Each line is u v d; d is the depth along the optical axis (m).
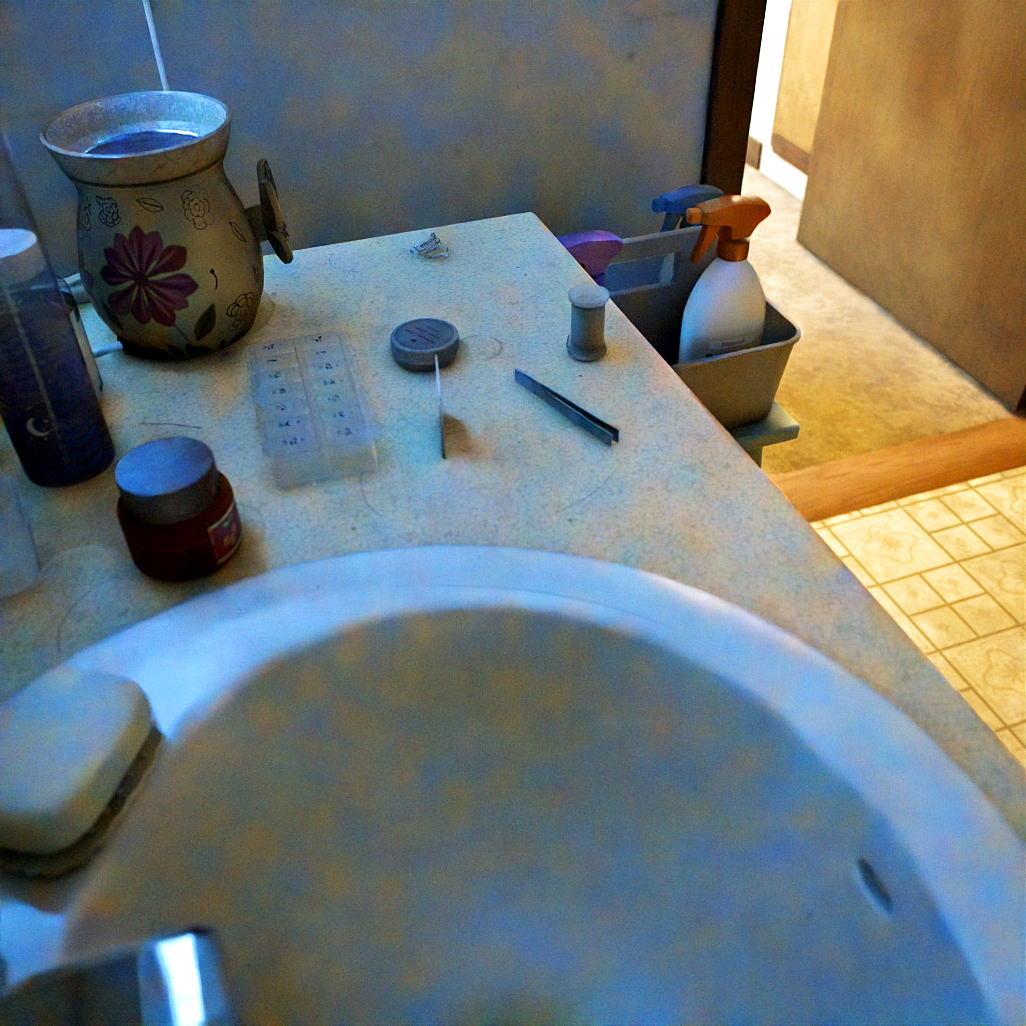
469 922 0.513
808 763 0.431
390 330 0.712
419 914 0.513
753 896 0.471
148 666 0.465
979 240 1.965
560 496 0.569
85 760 0.386
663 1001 0.481
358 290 0.758
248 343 0.701
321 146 1.085
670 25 1.134
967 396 2.046
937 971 0.371
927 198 2.075
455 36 1.062
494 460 0.595
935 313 2.131
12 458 0.603
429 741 0.525
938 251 2.080
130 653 0.468
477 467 0.590
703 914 0.488
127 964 0.291
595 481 0.579
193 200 0.627
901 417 1.994
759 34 1.161
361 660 0.494
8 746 0.390
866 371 2.122
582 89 1.145
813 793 0.432
